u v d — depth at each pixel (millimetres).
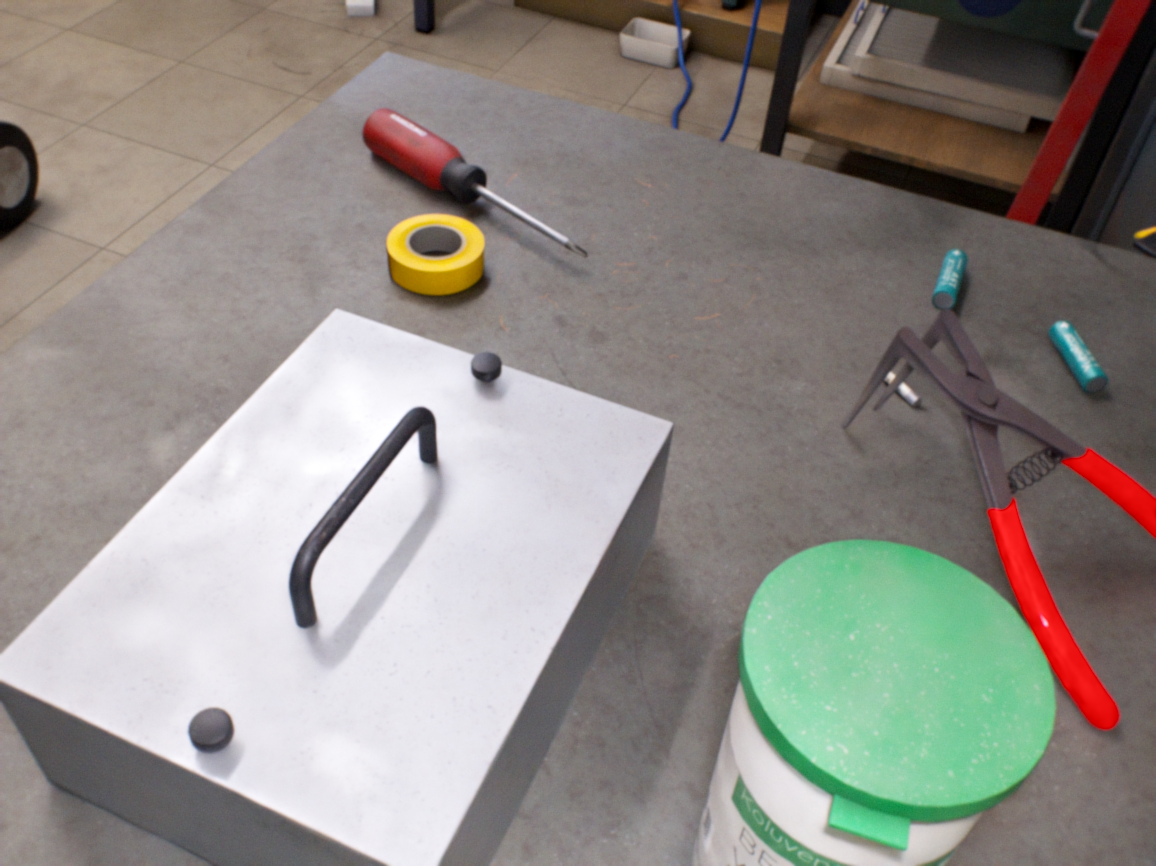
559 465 452
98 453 545
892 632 312
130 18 2705
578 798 431
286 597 398
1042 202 2001
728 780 341
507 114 804
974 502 556
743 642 307
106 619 387
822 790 288
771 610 315
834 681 299
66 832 410
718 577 513
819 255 701
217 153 2297
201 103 2437
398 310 637
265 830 356
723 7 2701
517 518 431
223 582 401
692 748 449
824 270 690
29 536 506
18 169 2035
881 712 293
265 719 363
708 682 472
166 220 2120
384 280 656
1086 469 517
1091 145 1953
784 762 298
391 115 733
